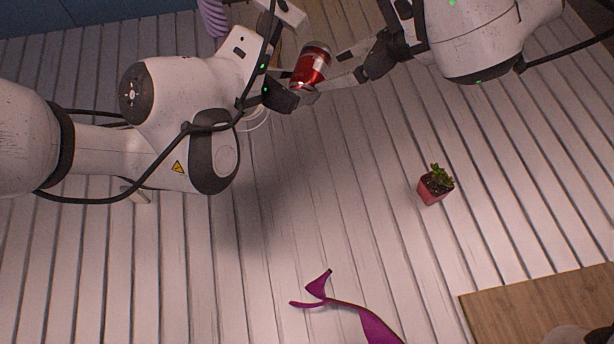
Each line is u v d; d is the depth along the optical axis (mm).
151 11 1459
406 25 501
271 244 764
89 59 1034
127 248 769
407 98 935
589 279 699
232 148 467
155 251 765
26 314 712
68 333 694
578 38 1021
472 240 756
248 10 1130
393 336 611
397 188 817
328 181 830
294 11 484
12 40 1080
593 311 672
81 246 782
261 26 511
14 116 274
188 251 775
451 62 408
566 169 827
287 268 740
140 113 399
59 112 355
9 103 274
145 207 813
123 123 532
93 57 1037
